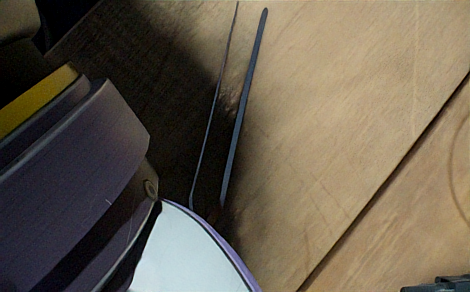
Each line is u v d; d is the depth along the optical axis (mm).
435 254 223
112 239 61
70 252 56
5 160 52
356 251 215
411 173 223
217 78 208
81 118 59
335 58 220
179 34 207
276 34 215
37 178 52
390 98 224
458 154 229
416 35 229
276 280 208
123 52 202
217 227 204
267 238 208
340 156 217
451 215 226
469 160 230
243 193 207
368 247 217
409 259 220
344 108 219
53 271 54
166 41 205
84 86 70
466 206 228
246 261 206
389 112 223
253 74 212
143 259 67
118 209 63
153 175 78
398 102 224
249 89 211
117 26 202
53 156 54
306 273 210
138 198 68
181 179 203
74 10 1026
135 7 204
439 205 225
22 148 54
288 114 213
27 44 69
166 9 206
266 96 212
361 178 218
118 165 62
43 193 52
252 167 209
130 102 201
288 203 211
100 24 200
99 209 57
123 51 202
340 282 213
